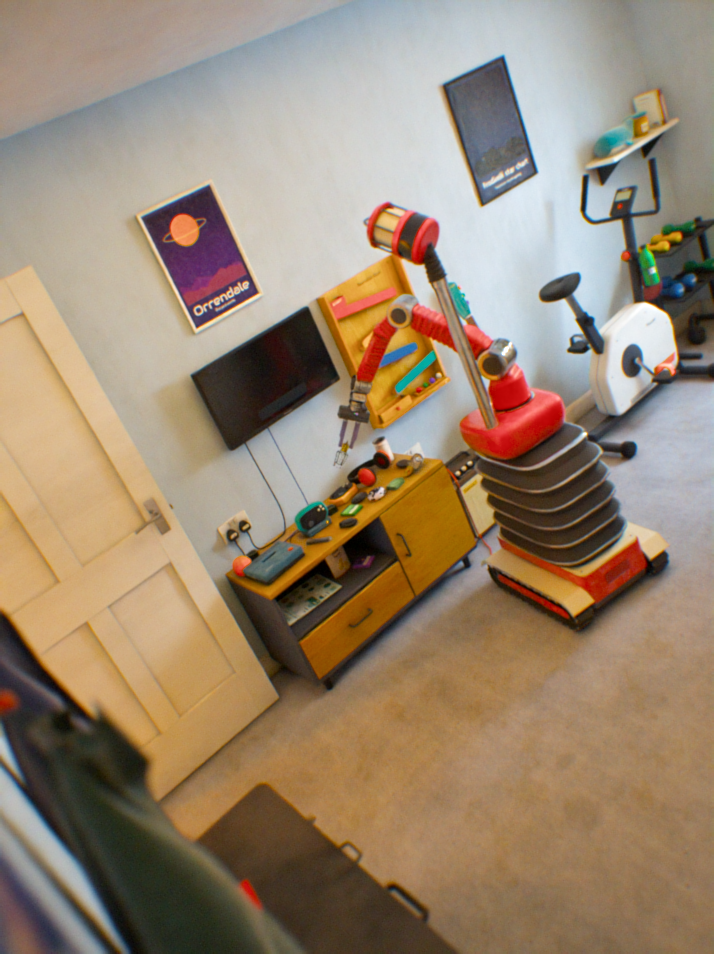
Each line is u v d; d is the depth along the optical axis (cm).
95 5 163.0
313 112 349.6
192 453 335.0
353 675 343.2
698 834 220.4
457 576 376.4
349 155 362.2
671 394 446.7
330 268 363.0
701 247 489.2
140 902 101.3
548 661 302.7
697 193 484.2
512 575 331.8
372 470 361.4
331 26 350.0
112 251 307.5
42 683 147.1
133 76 276.9
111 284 308.6
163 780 322.3
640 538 318.7
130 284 312.7
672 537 337.1
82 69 222.9
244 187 335.2
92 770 99.4
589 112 446.3
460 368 413.3
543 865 231.0
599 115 451.1
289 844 202.2
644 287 459.9
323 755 307.7
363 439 383.6
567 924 213.4
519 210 424.6
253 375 337.6
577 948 207.0
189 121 318.9
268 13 276.8
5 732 138.3
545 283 441.5
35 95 228.8
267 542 360.0
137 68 264.1
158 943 102.8
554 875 227.0
